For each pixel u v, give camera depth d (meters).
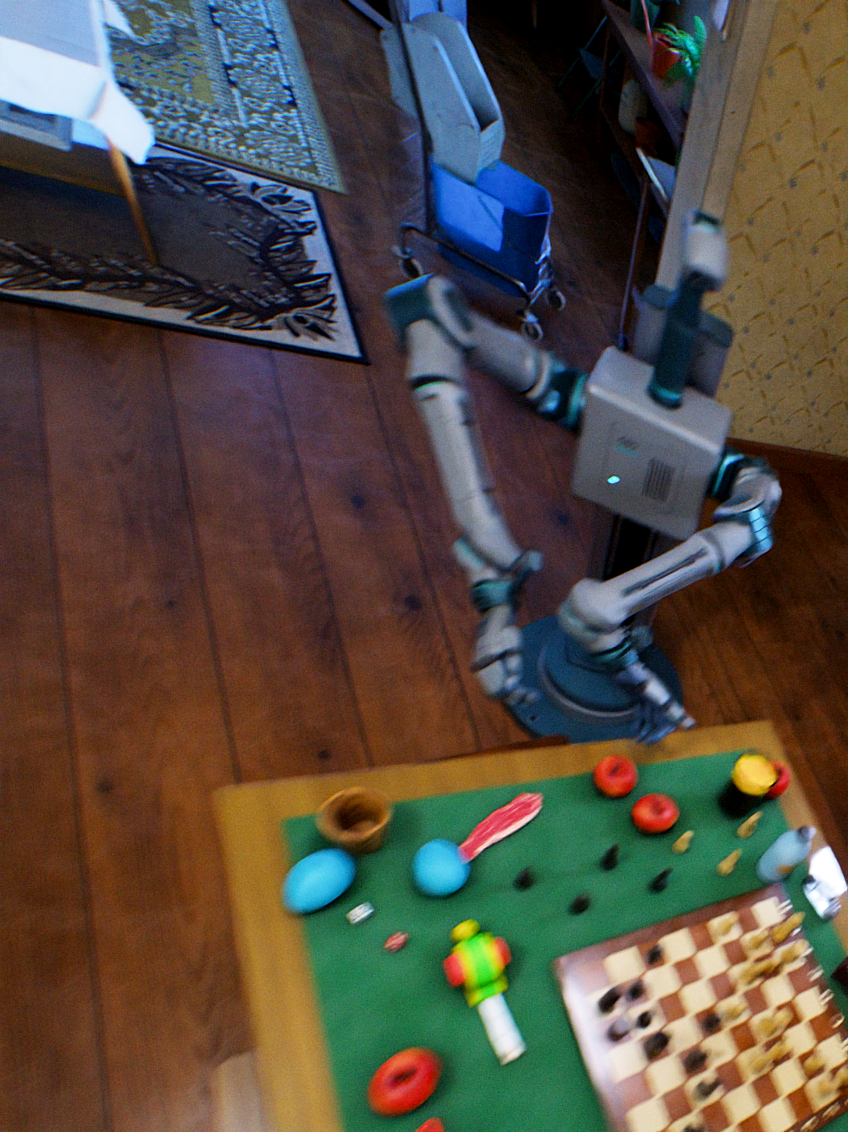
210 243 2.138
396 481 2.048
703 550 1.025
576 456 1.269
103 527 1.596
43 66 1.612
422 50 2.032
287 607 1.711
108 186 1.856
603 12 3.739
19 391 1.653
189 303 1.995
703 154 1.957
